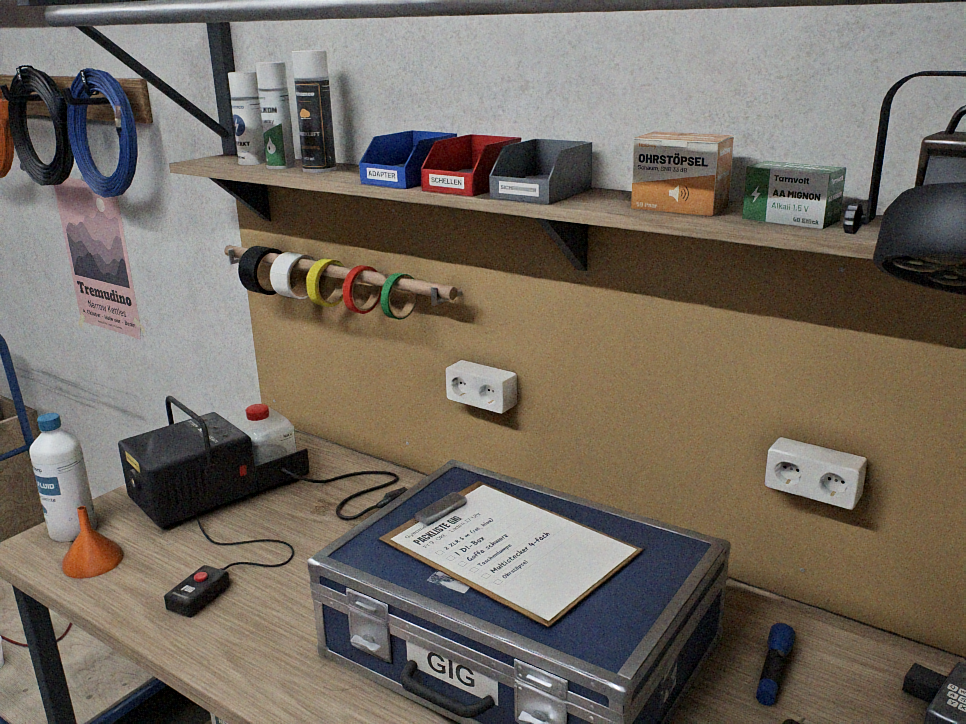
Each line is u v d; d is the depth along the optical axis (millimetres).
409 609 1187
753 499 1431
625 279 1442
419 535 1322
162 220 2163
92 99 2006
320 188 1567
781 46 1201
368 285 1796
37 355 2778
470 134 1514
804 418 1336
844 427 1304
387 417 1888
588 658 1072
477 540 1306
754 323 1336
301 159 1802
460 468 1530
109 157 2211
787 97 1217
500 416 1697
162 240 2189
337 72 1683
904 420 1249
